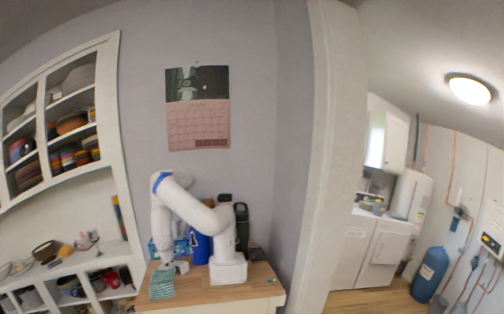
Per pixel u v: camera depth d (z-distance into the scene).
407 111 1.102
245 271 0.754
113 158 0.678
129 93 0.494
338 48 0.182
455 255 1.533
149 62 0.396
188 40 0.336
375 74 0.659
